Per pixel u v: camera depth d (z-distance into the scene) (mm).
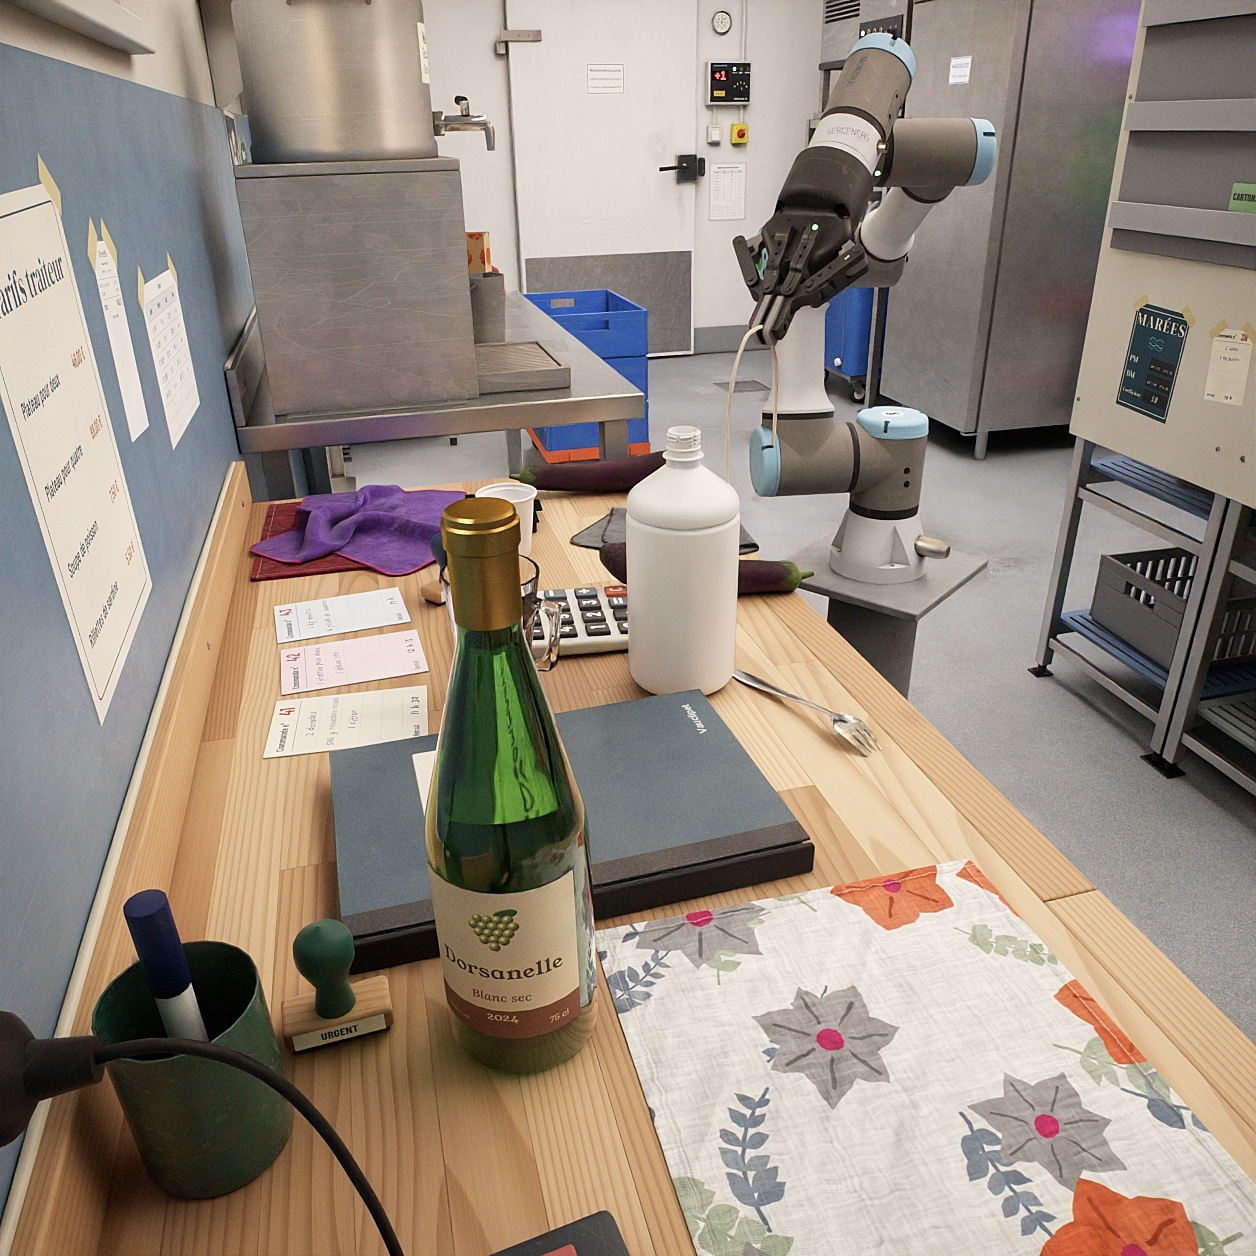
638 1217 445
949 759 766
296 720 832
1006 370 3922
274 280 1360
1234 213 1696
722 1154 471
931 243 4027
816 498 3712
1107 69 3493
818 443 1212
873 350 4658
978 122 965
